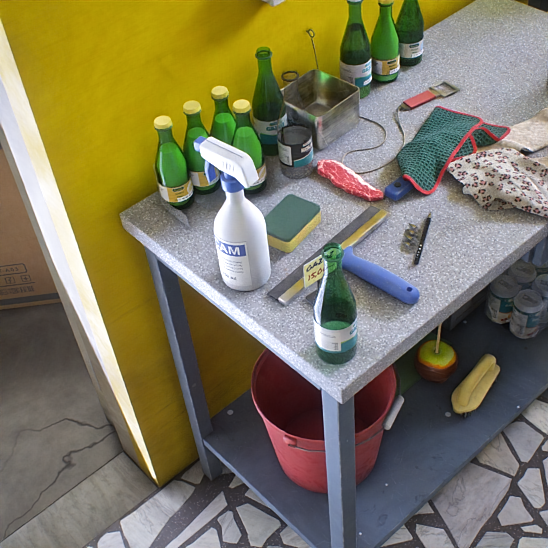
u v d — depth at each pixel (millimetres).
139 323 1659
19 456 2115
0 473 2085
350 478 1404
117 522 1966
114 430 2146
